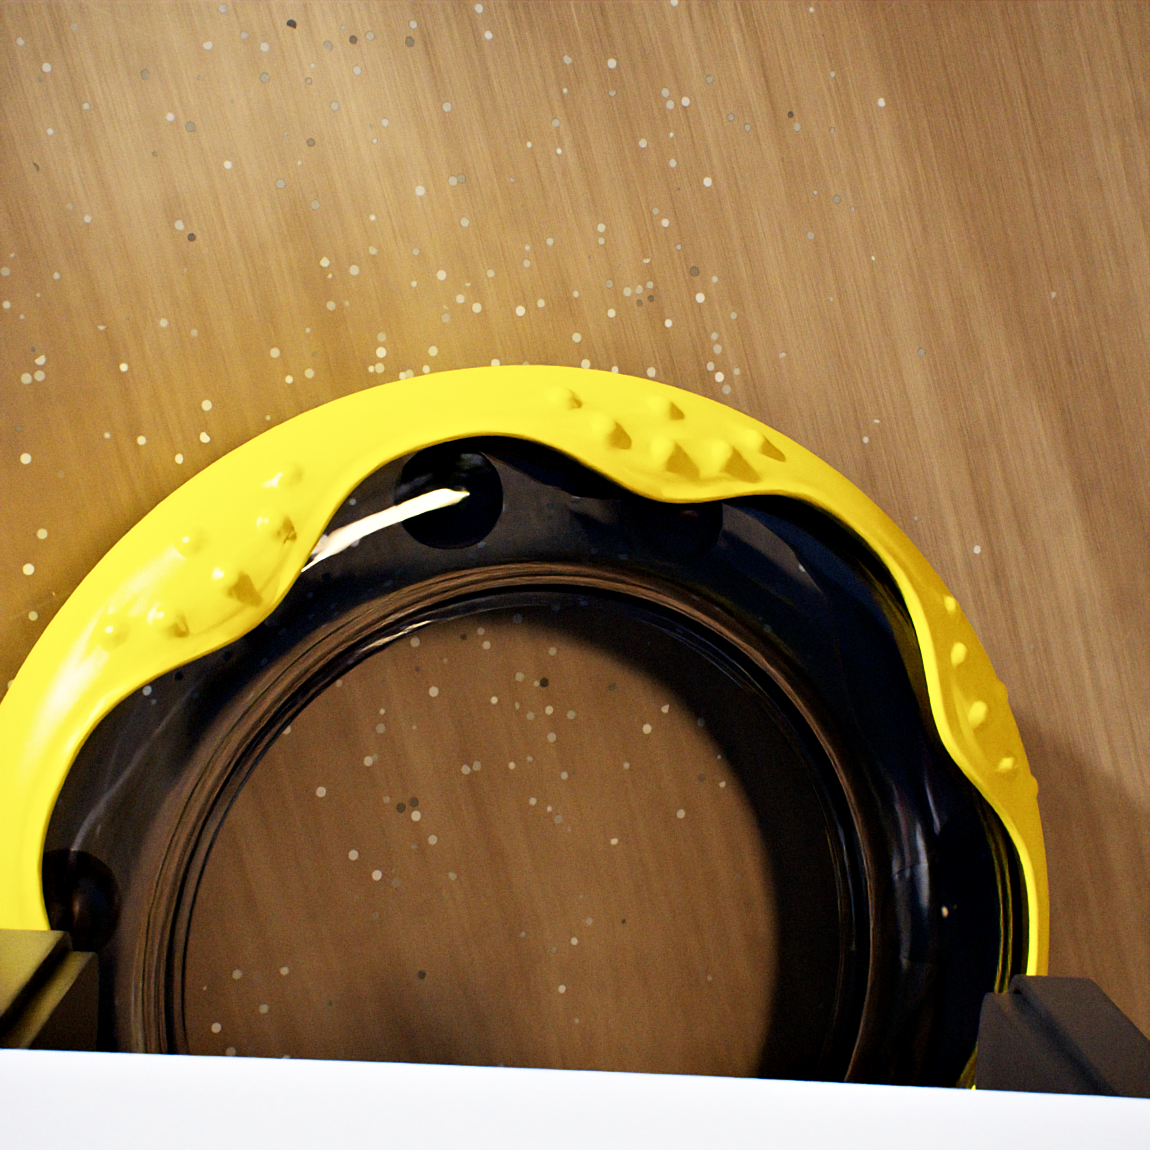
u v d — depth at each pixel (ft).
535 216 0.749
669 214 0.767
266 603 0.652
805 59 0.783
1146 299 0.839
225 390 0.714
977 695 0.743
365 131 0.727
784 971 0.797
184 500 0.665
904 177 0.799
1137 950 0.851
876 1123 0.300
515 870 0.758
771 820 0.792
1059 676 0.832
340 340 0.727
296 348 0.722
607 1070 0.773
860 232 0.794
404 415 0.676
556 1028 0.766
